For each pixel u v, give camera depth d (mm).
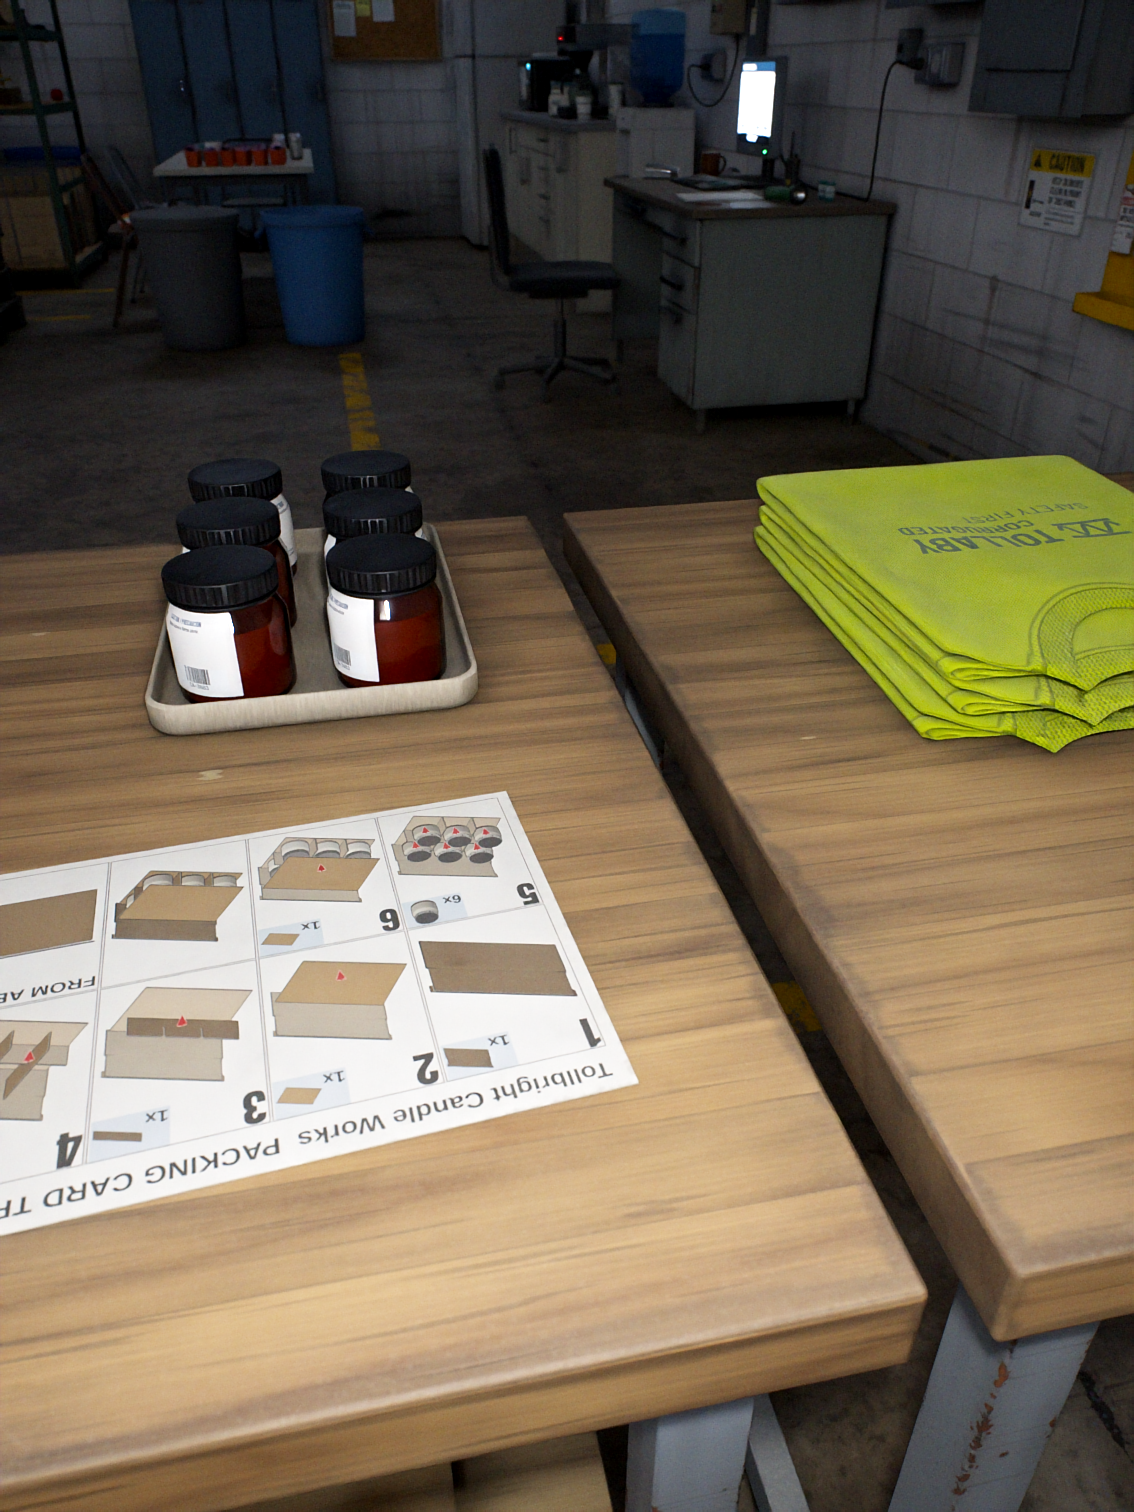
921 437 3756
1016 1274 367
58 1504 321
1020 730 646
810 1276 364
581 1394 347
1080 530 786
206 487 791
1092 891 534
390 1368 339
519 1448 868
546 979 482
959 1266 404
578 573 952
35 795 608
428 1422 338
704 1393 362
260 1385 334
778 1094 429
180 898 531
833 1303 356
